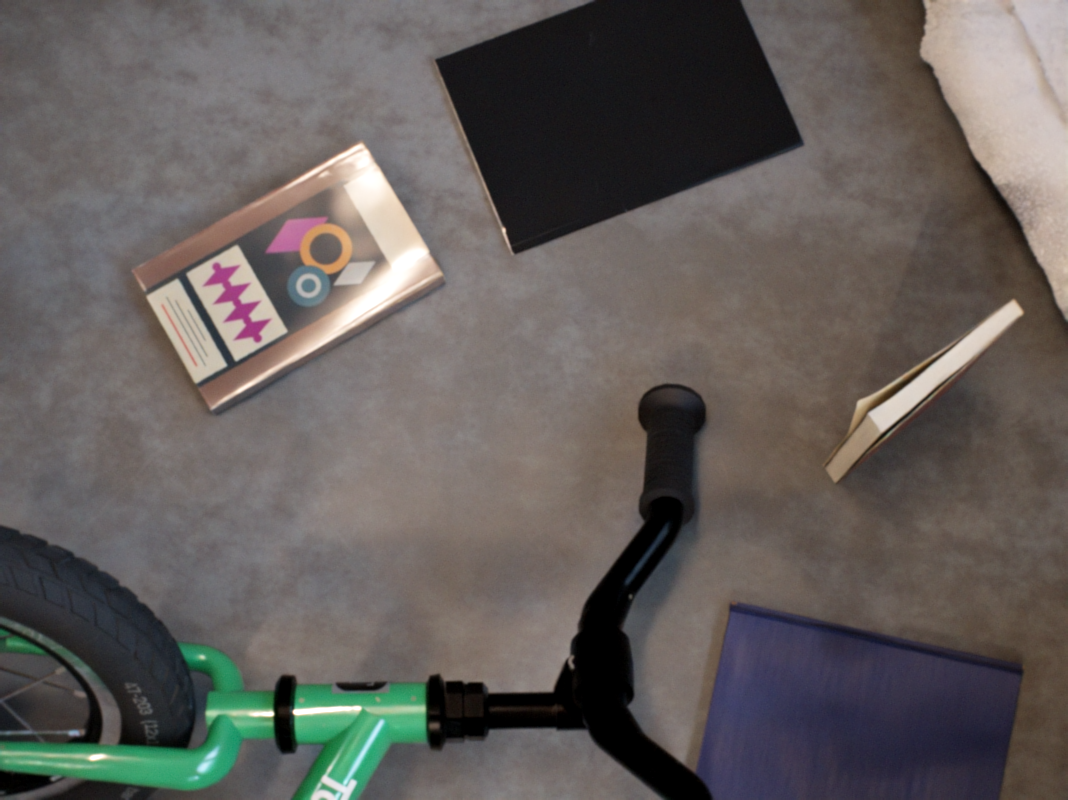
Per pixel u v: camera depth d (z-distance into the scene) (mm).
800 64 1243
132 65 1249
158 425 1200
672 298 1212
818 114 1236
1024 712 1158
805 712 1149
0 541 948
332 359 1207
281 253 1204
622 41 1241
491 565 1180
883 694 1150
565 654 1169
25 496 1192
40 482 1194
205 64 1248
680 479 1110
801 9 1251
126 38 1253
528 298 1214
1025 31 1154
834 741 1145
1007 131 1158
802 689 1152
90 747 1020
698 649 1168
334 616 1175
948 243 1217
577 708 1050
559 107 1233
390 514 1187
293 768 1157
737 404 1198
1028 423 1194
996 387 1198
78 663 1005
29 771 1017
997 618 1169
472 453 1194
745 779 1141
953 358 1020
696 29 1242
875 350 1204
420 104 1240
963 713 1147
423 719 1048
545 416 1198
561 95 1234
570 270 1217
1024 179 1158
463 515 1187
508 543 1183
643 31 1242
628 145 1227
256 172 1233
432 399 1201
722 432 1195
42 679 1021
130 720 1030
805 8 1251
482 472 1192
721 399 1199
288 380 1205
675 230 1221
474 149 1228
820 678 1153
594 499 1187
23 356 1210
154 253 1223
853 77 1241
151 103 1243
